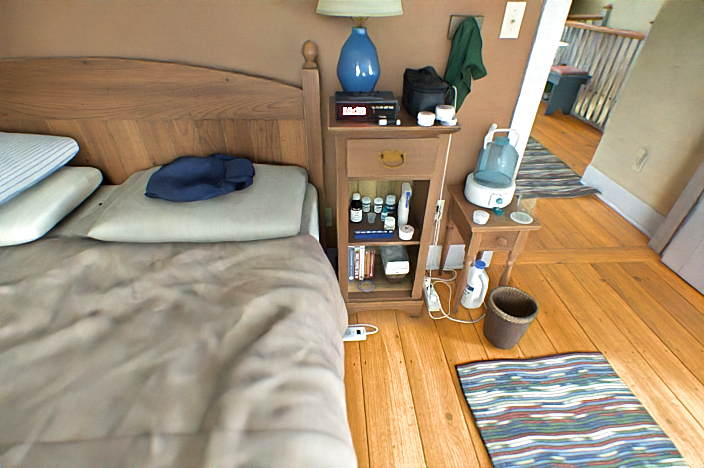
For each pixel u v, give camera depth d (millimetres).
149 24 1259
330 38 1316
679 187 2094
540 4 1292
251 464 580
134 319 836
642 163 2330
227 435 610
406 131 1142
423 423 1298
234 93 1287
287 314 828
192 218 1056
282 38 1307
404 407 1345
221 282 935
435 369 1478
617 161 2538
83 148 1381
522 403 1357
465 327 1659
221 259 1008
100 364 743
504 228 1388
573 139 3669
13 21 1234
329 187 1680
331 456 628
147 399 679
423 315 1715
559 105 4270
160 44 1297
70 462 592
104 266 989
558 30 1329
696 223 1859
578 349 1569
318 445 622
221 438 606
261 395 670
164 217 1057
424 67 1316
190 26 1269
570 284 1906
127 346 777
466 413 1330
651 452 1227
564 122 4111
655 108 2237
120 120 1327
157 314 852
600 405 1358
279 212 1097
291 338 780
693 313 1751
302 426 635
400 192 1676
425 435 1264
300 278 940
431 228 1409
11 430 633
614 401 1372
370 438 1253
